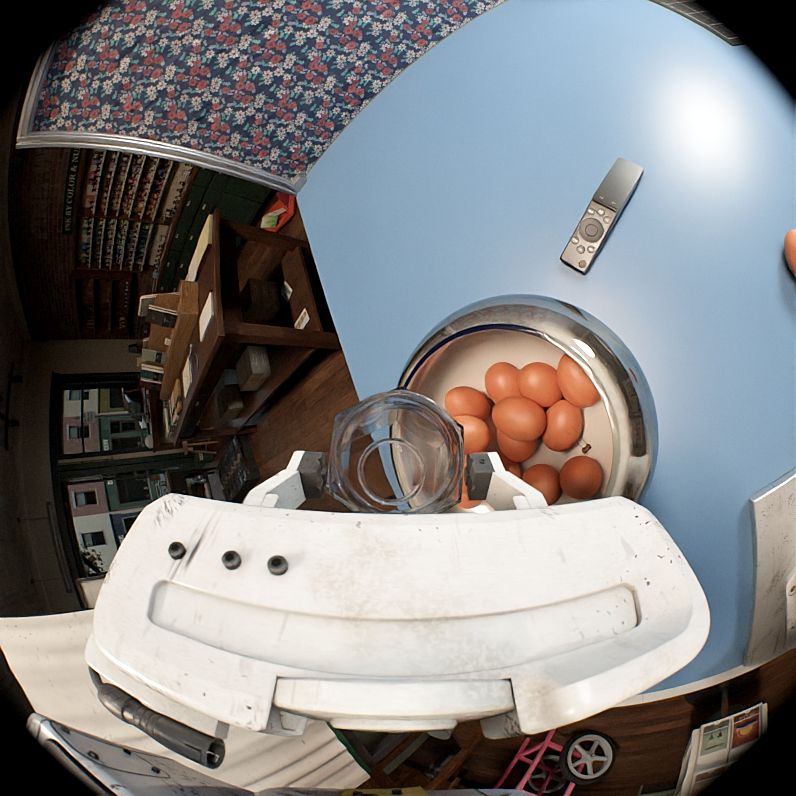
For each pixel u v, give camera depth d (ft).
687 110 0.424
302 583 0.230
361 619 0.206
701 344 0.664
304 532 0.283
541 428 0.859
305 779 1.286
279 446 7.724
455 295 1.294
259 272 8.424
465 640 0.190
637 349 0.828
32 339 7.518
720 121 0.328
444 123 1.228
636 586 0.197
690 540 0.668
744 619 0.395
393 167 1.481
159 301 3.927
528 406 0.868
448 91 1.175
